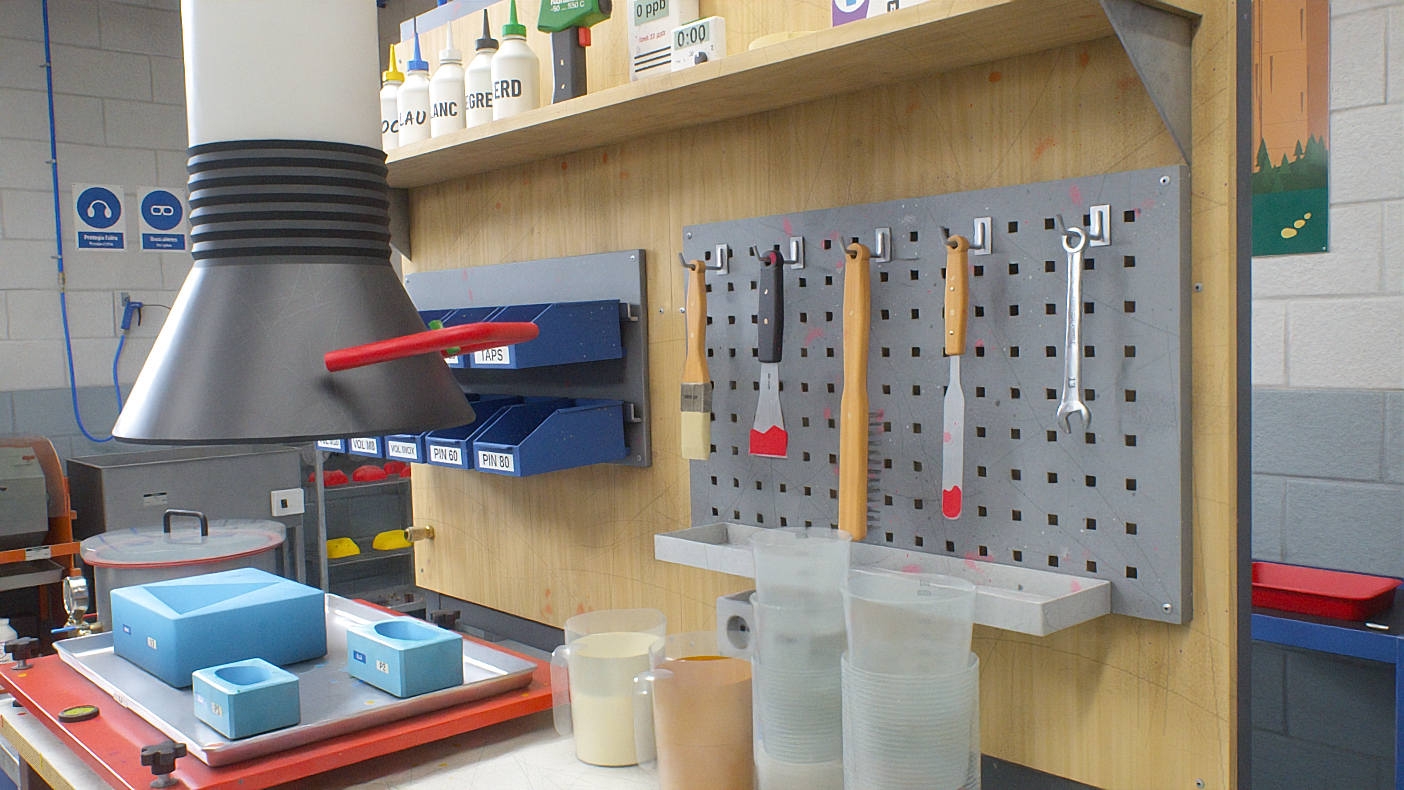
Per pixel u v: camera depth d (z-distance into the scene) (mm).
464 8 1844
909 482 1200
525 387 1730
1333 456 2619
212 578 1699
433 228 1924
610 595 1627
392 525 5888
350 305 977
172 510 2153
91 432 4969
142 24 5058
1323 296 2616
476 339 932
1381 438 2545
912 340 1186
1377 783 2595
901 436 1204
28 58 4777
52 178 4846
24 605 4820
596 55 1575
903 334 1194
